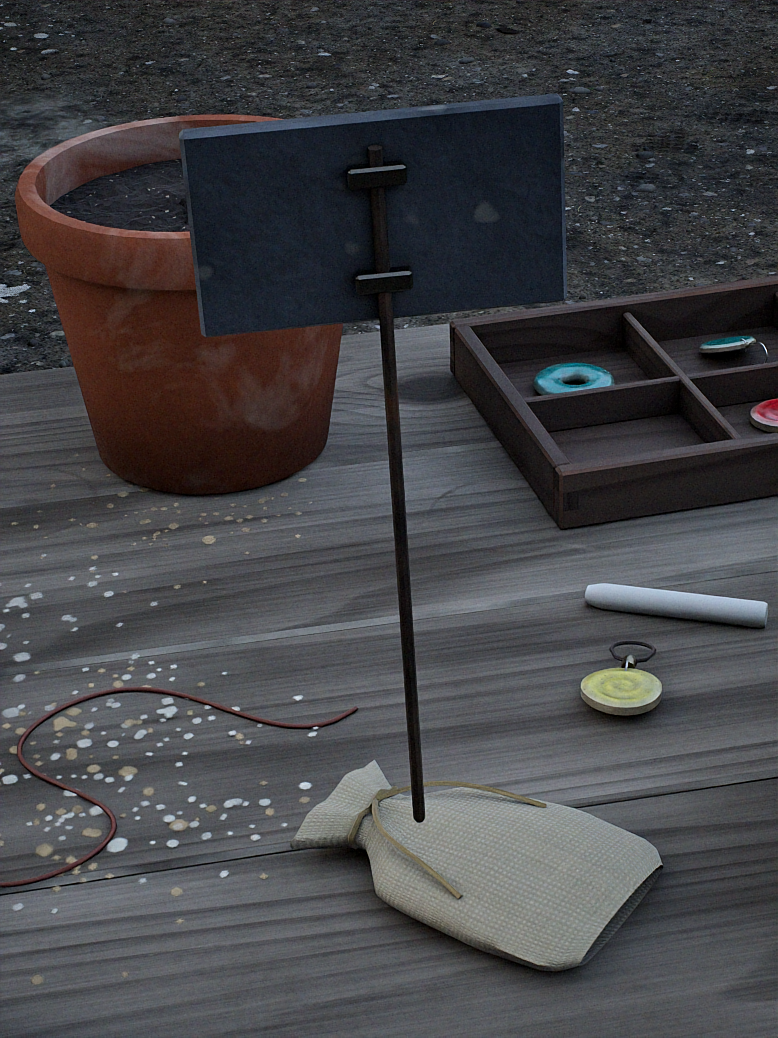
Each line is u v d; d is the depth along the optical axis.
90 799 0.840
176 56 4.048
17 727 0.884
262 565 0.985
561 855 0.781
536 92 3.832
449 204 0.663
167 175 1.070
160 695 0.900
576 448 1.059
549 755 0.858
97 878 0.805
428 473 1.052
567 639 0.927
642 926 0.772
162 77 3.951
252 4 4.302
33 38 4.160
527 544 0.994
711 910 0.778
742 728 0.870
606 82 3.866
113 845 0.817
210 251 0.662
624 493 1.002
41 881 0.802
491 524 1.010
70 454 1.078
